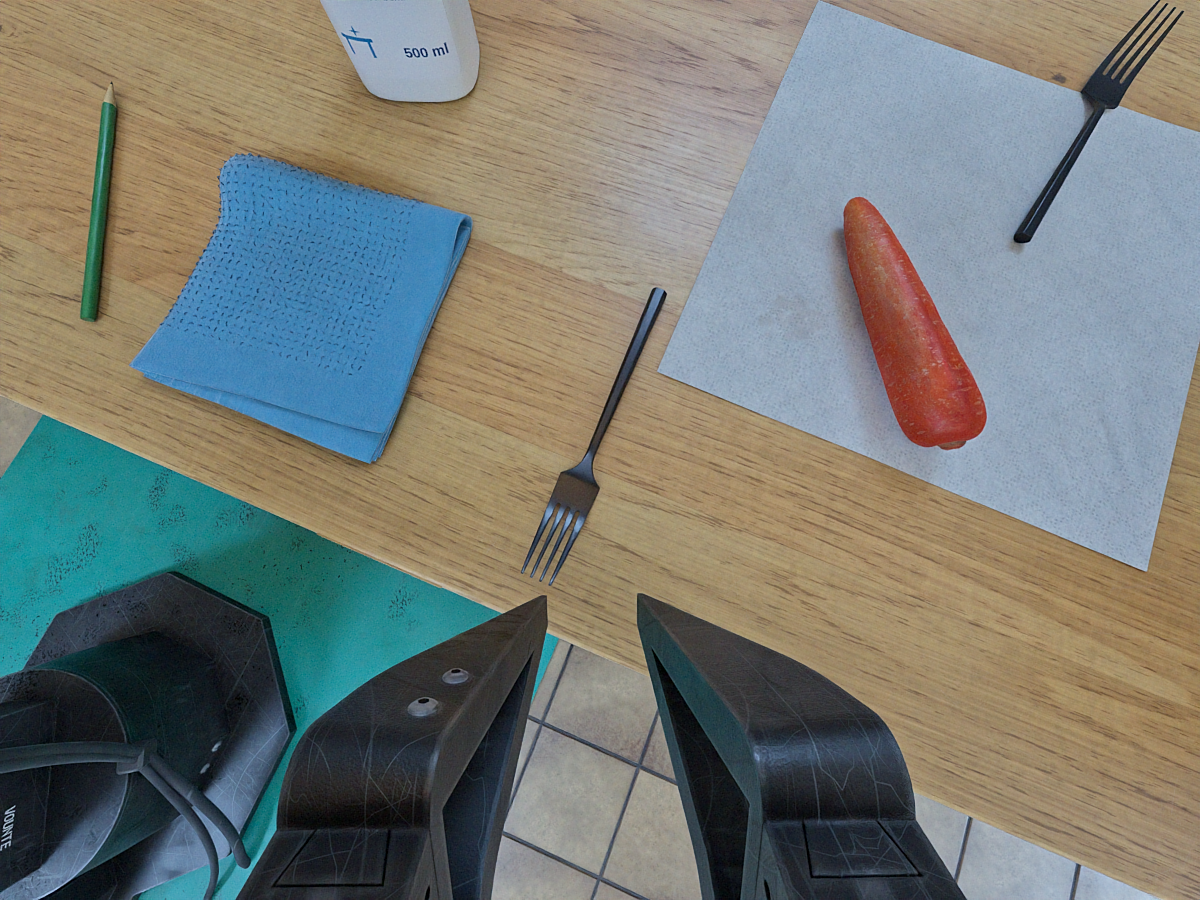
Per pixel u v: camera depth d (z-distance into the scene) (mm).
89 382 293
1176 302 295
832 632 264
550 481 280
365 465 282
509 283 302
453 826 87
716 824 86
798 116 322
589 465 275
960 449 281
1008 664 260
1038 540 272
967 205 309
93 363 295
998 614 265
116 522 381
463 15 289
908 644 262
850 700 70
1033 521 273
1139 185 311
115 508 383
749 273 302
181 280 304
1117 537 270
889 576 269
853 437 282
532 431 285
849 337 293
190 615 359
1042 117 320
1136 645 261
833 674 260
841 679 259
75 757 218
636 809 907
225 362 283
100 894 317
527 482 280
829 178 313
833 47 332
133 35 339
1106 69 328
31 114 328
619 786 915
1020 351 291
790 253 304
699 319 296
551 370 292
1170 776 250
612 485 279
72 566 375
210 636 356
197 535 379
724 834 85
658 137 321
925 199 310
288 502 279
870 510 275
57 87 331
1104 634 262
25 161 321
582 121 323
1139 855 243
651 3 340
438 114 325
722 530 274
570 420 286
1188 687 257
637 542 273
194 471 282
